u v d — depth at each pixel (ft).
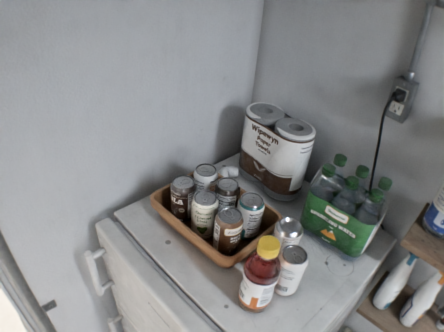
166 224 2.920
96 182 2.907
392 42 2.454
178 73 2.968
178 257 2.634
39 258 2.812
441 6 2.035
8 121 2.083
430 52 2.246
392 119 2.706
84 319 3.684
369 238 2.516
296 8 3.002
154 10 2.475
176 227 2.673
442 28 2.102
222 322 2.188
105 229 2.820
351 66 2.822
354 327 3.887
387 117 2.736
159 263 2.581
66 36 2.099
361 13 2.553
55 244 2.881
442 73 2.233
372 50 2.614
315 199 2.669
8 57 1.881
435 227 2.275
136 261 2.576
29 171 2.378
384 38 2.492
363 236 2.482
